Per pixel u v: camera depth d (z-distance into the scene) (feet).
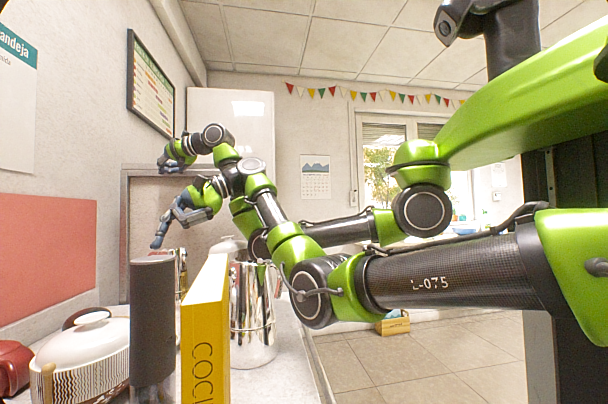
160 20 3.984
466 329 7.374
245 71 7.319
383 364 5.826
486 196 8.775
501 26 1.066
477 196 8.838
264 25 5.533
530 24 1.035
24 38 1.697
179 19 4.889
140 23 3.334
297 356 1.451
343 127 7.876
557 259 0.471
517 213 0.663
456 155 1.381
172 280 0.985
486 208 8.354
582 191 1.107
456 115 1.300
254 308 1.386
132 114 3.098
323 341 6.980
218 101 5.292
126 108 2.964
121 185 2.486
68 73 2.094
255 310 1.386
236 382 1.236
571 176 1.151
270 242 1.461
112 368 1.062
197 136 2.123
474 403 4.572
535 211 0.629
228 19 5.327
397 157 1.839
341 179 7.768
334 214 7.664
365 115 8.401
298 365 1.363
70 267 2.058
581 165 1.099
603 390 1.007
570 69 0.746
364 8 5.132
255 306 1.389
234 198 2.068
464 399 4.675
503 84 0.960
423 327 7.601
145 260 0.939
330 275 1.033
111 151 2.662
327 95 7.834
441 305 0.737
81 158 2.225
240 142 5.335
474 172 8.944
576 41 0.740
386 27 5.720
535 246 0.546
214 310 0.413
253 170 1.815
